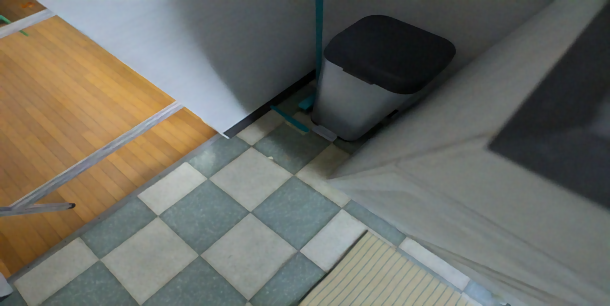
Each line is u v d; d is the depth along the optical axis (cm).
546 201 12.9
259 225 86.3
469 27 51.4
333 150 100.0
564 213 12.8
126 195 92.2
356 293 75.7
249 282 77.9
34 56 129.1
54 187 75.2
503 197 15.4
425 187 23.9
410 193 30.0
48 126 107.7
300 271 79.2
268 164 97.5
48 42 134.3
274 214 88.0
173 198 91.4
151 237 84.9
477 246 30.9
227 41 54.3
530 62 18.6
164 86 51.7
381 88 50.5
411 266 78.7
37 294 77.2
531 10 42.3
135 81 119.6
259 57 68.9
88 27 32.8
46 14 116.1
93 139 104.2
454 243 38.5
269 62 75.3
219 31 50.1
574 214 12.4
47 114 110.8
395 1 56.7
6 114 111.2
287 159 98.4
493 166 13.1
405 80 45.6
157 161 98.8
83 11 30.9
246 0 48.6
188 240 84.2
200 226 86.4
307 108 99.2
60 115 110.5
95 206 90.4
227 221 87.1
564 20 22.0
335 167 96.4
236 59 62.0
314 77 117.8
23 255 82.7
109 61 126.5
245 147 101.3
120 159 99.5
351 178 45.1
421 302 74.3
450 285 76.8
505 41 40.3
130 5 34.2
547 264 21.1
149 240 84.4
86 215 88.8
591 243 13.8
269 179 94.4
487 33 50.2
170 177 95.4
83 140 104.0
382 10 61.0
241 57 62.9
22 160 99.9
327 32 82.1
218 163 98.0
